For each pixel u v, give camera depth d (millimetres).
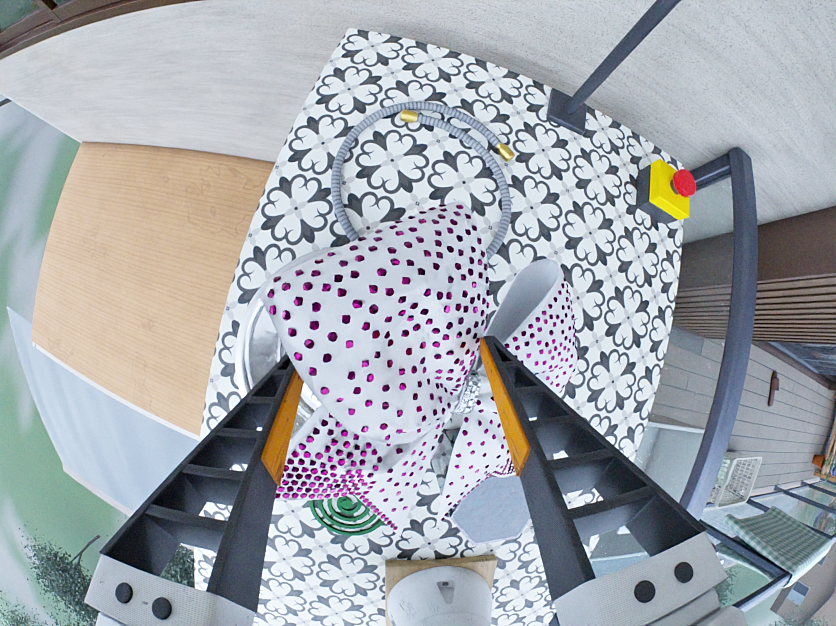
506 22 356
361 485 107
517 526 246
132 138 981
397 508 125
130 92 623
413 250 93
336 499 356
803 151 269
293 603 344
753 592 426
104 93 604
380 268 87
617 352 396
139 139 992
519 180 385
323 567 351
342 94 364
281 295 80
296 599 345
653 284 405
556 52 384
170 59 499
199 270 1099
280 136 900
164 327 1078
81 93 574
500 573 376
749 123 309
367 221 365
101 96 618
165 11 339
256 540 55
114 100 657
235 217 1117
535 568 381
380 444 110
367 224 365
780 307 583
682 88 334
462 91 380
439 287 94
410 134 372
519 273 157
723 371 369
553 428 77
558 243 389
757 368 1380
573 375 388
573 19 309
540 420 78
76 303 1016
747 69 226
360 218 365
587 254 393
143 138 981
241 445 73
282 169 356
